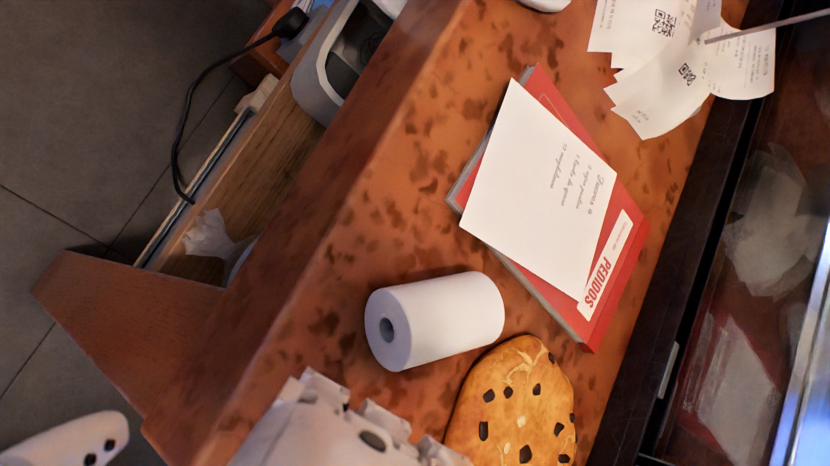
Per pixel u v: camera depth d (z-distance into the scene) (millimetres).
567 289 356
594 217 373
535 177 338
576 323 363
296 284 259
